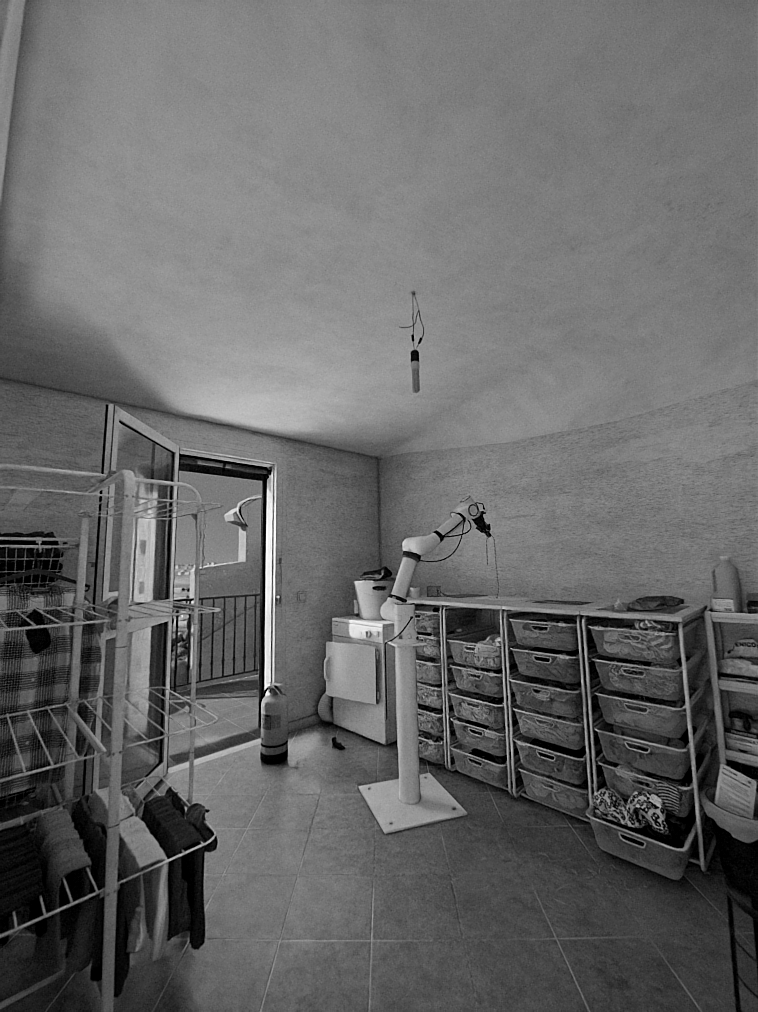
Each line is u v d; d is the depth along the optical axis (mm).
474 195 1531
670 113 1304
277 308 2016
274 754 2775
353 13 1009
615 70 1177
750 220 1753
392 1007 1218
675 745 1869
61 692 1819
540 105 1252
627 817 1771
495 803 2270
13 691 1726
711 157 1460
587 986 1263
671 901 1573
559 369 2795
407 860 1846
